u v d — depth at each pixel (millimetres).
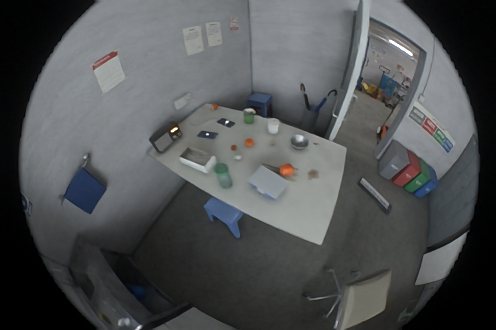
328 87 1582
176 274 1103
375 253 1071
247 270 1168
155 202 1392
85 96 418
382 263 959
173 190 1611
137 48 563
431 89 538
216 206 1123
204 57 1139
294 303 904
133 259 1127
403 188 1510
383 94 3367
